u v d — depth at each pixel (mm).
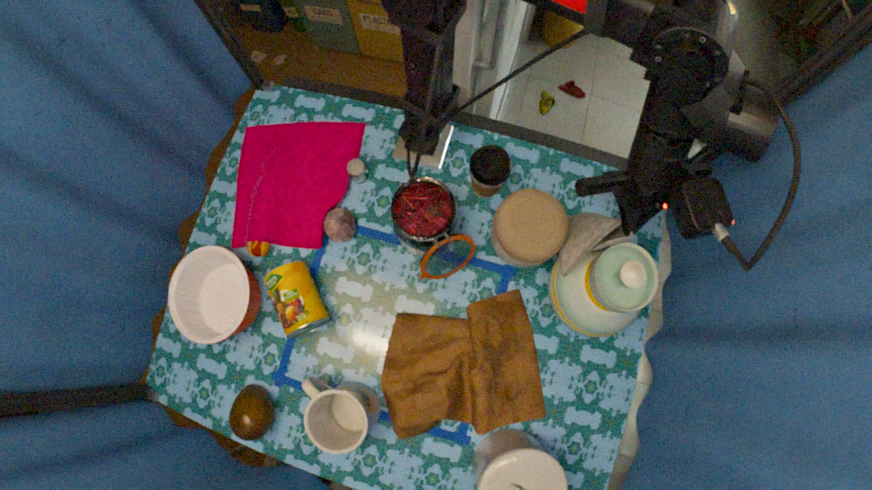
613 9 247
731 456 345
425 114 418
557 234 544
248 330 633
